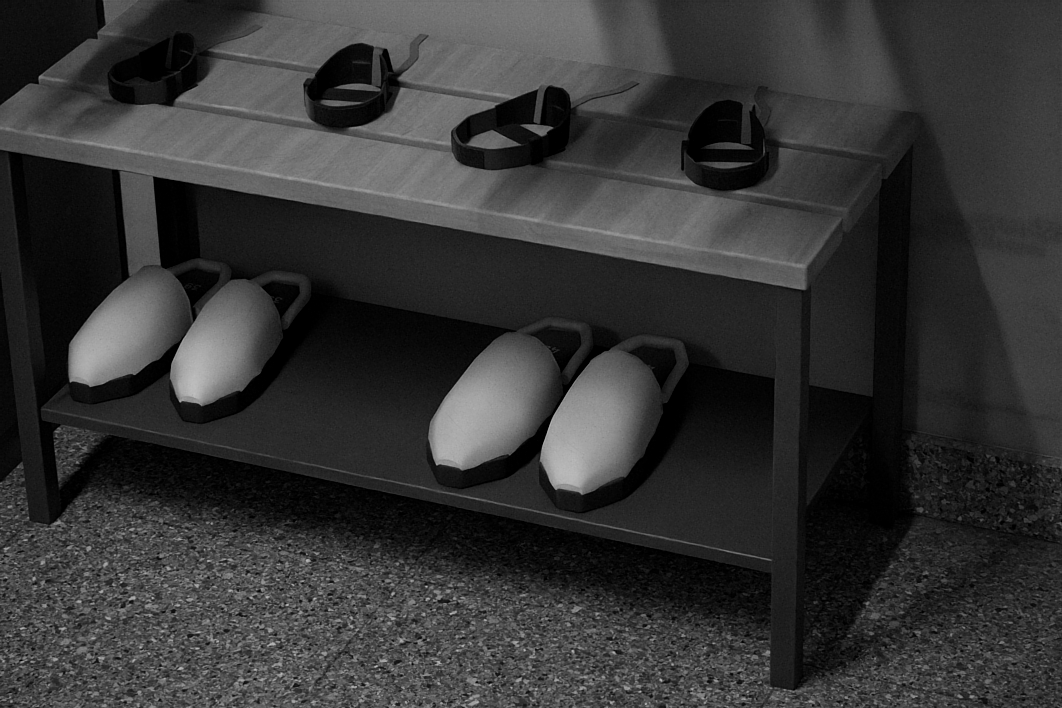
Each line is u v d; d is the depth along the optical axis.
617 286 3.227
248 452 3.075
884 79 2.998
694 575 3.108
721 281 3.174
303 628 3.046
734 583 3.094
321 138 2.961
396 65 3.101
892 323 3.064
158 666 2.997
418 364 3.214
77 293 3.376
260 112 3.016
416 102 3.025
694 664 2.977
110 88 3.046
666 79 3.056
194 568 3.143
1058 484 3.108
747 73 3.054
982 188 3.009
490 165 2.889
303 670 2.985
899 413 3.122
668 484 3.000
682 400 3.137
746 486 2.993
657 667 2.974
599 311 3.250
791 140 2.931
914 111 3.001
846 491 3.212
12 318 3.111
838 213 2.811
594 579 3.107
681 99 3.015
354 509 3.231
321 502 3.245
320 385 3.182
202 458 3.327
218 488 3.274
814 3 2.991
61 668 2.998
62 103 3.044
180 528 3.208
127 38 3.183
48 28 3.226
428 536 3.183
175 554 3.166
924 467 3.161
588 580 3.106
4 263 3.082
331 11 3.214
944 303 3.083
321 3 3.215
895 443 3.128
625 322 3.244
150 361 3.183
